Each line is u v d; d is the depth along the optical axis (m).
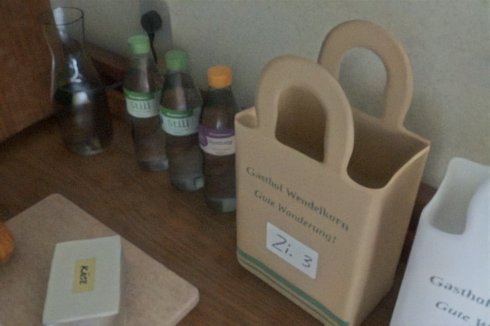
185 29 0.862
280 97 0.630
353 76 0.694
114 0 0.947
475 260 0.432
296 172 0.540
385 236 0.560
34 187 0.847
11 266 0.691
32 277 0.676
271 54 0.768
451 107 0.626
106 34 1.017
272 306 0.659
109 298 0.587
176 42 0.894
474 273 0.440
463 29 0.571
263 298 0.669
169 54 0.712
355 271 0.547
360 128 0.597
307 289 0.628
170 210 0.803
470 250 0.429
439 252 0.447
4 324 0.619
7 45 0.853
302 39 0.718
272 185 0.579
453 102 0.621
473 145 0.632
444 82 0.616
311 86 0.469
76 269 0.621
